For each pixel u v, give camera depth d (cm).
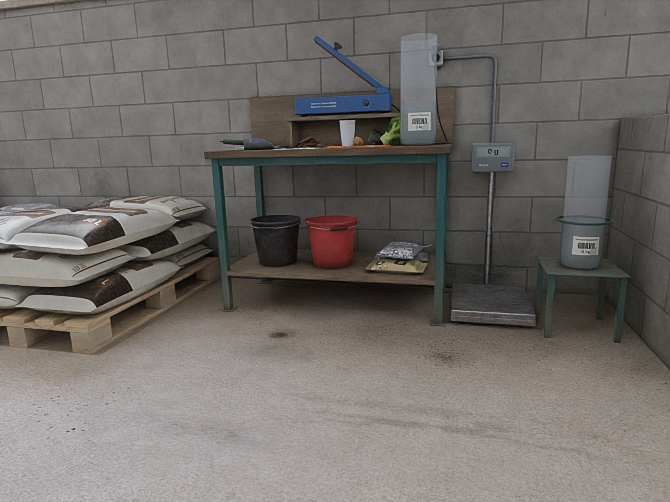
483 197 269.4
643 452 134.8
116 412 162.9
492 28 249.1
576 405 159.0
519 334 216.8
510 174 263.1
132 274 236.1
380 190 283.1
